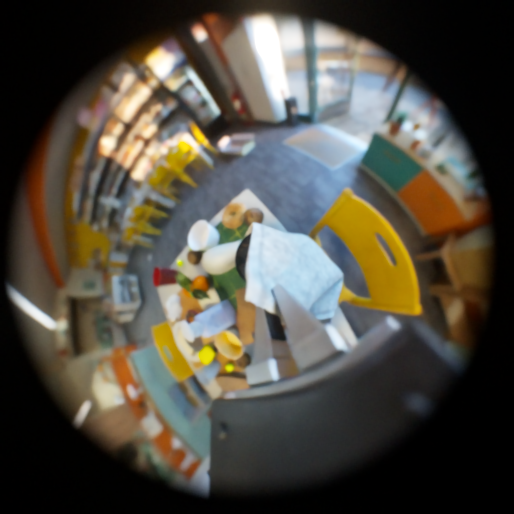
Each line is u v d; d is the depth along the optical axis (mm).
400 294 146
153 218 2404
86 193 960
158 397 465
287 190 1060
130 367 572
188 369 460
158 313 1779
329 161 888
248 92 814
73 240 1246
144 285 2198
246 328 231
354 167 767
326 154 903
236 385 239
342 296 426
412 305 107
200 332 181
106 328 3061
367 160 582
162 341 493
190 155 1270
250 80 573
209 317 226
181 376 397
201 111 1234
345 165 812
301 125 1072
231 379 250
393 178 451
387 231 156
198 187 1677
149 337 2016
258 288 67
